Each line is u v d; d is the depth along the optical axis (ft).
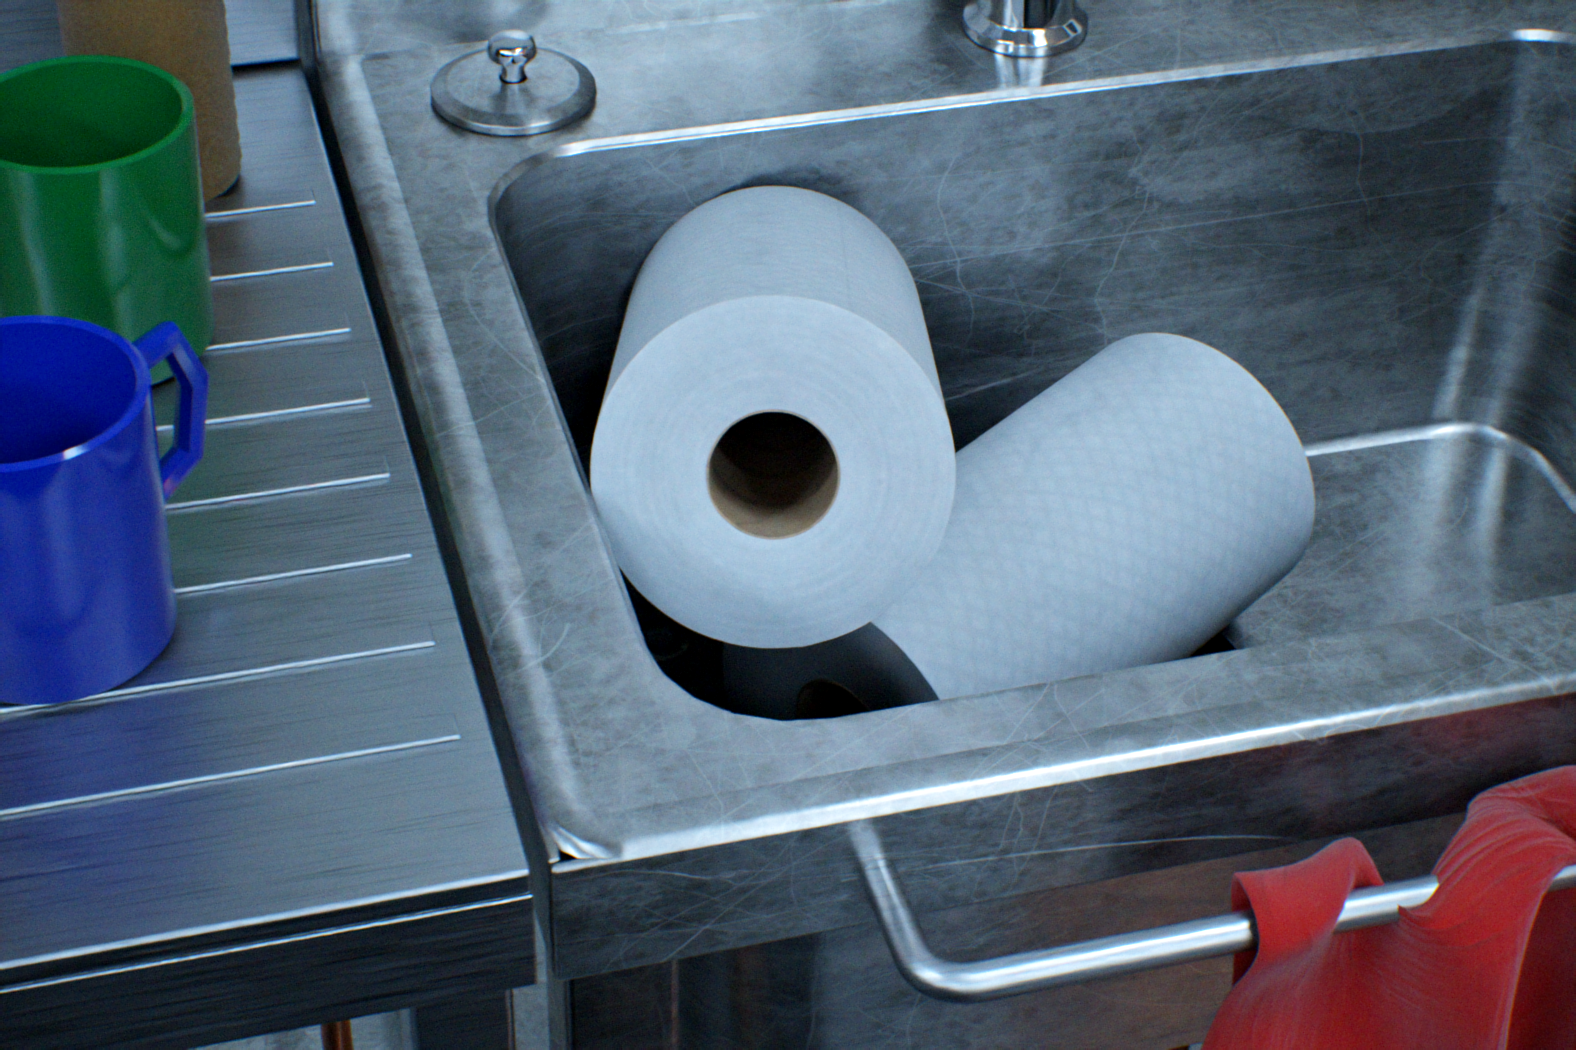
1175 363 3.821
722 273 3.269
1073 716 2.871
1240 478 3.741
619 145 3.752
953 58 3.940
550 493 3.141
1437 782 2.961
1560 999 3.009
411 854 2.702
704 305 3.120
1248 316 4.191
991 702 2.885
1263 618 4.037
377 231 3.547
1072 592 3.526
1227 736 2.848
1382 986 2.874
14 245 3.142
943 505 3.167
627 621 2.973
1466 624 3.000
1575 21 4.068
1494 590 4.099
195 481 3.151
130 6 3.394
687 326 3.110
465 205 3.608
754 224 3.544
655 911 2.761
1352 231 4.155
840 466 3.154
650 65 3.904
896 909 2.752
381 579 3.024
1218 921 2.749
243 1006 2.693
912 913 2.754
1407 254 4.206
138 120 3.300
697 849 2.725
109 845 2.702
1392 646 2.969
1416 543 4.181
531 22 3.942
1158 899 3.198
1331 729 2.870
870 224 3.806
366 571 3.034
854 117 3.824
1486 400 4.373
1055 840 2.855
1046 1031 3.306
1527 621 3.006
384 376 3.317
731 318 3.108
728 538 3.176
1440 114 4.081
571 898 2.719
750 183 3.836
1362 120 4.050
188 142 3.166
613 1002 2.854
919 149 3.878
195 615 2.970
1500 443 4.377
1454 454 4.357
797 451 3.522
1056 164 3.951
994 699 2.889
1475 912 2.767
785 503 3.307
